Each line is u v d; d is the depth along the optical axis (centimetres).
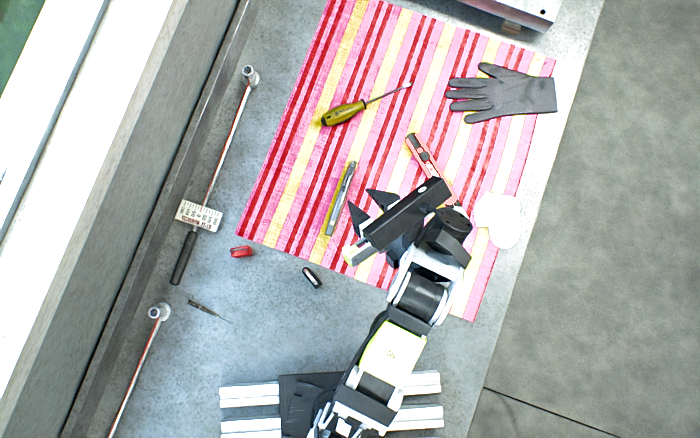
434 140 128.4
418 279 77.8
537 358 209.1
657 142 220.7
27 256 88.1
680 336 210.1
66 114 91.4
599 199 217.5
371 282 123.8
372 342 78.4
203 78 121.7
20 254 88.2
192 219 124.1
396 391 78.8
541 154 128.0
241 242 125.3
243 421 116.0
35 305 87.1
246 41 132.0
